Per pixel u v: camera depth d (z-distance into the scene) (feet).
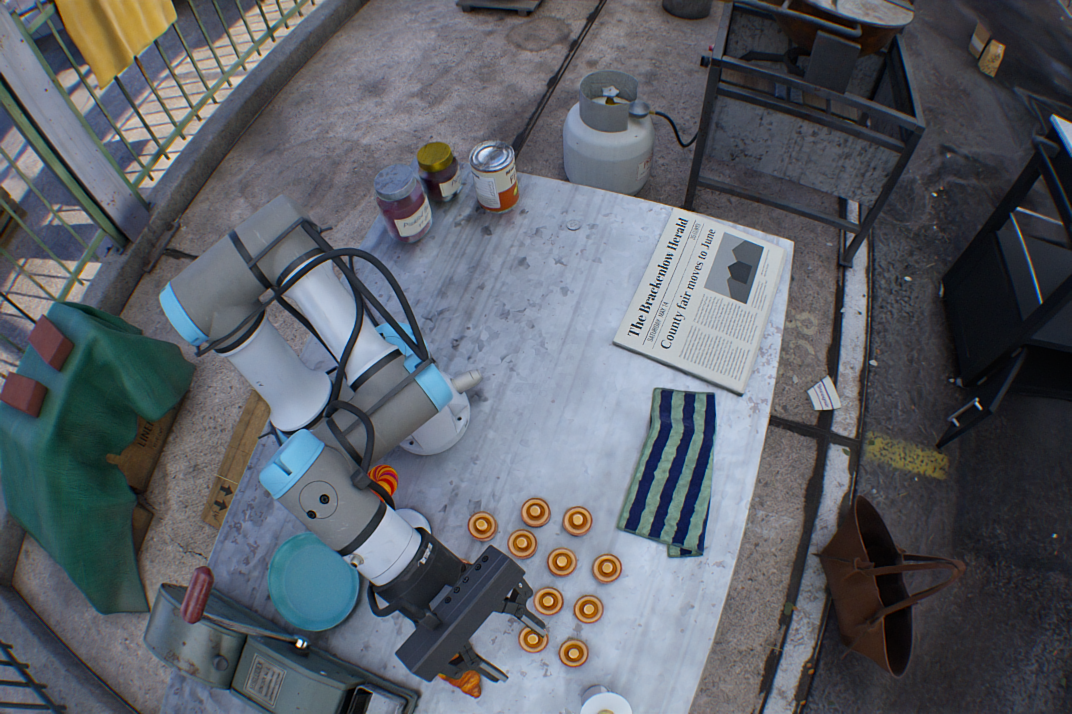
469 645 1.614
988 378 4.768
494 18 8.618
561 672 2.280
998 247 4.558
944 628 4.277
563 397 2.836
